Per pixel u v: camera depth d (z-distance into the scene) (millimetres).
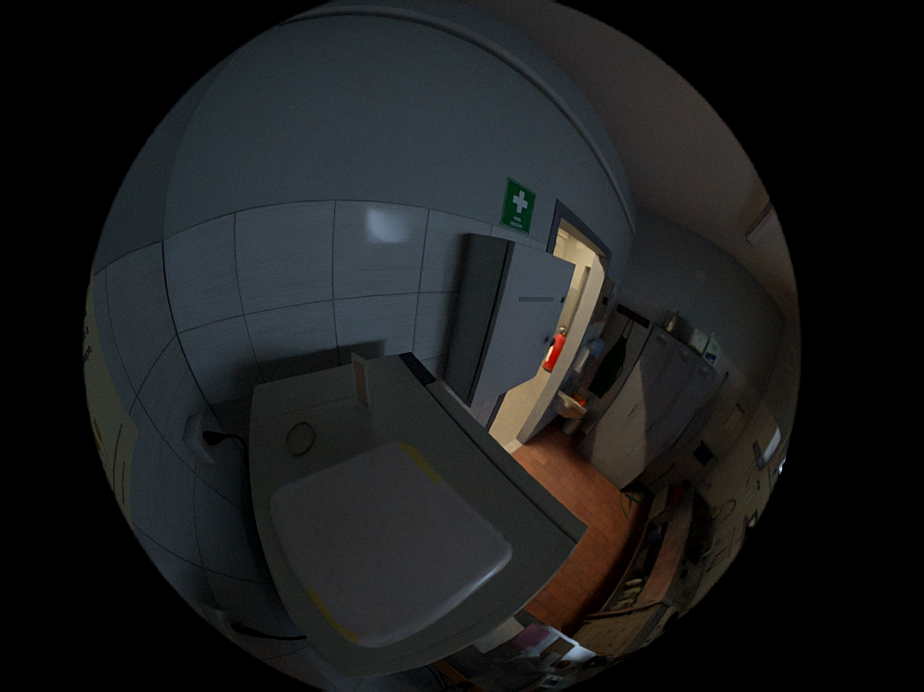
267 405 233
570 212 635
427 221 404
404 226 383
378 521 112
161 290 102
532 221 562
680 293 1099
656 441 1181
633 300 1645
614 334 1930
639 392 1403
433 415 291
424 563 88
